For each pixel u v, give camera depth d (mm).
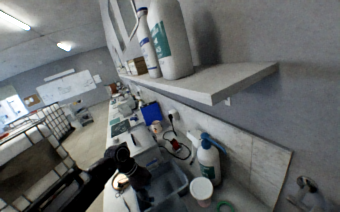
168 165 635
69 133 3996
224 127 436
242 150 393
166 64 302
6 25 1822
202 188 428
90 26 3560
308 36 160
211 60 382
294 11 162
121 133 1189
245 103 329
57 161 1560
